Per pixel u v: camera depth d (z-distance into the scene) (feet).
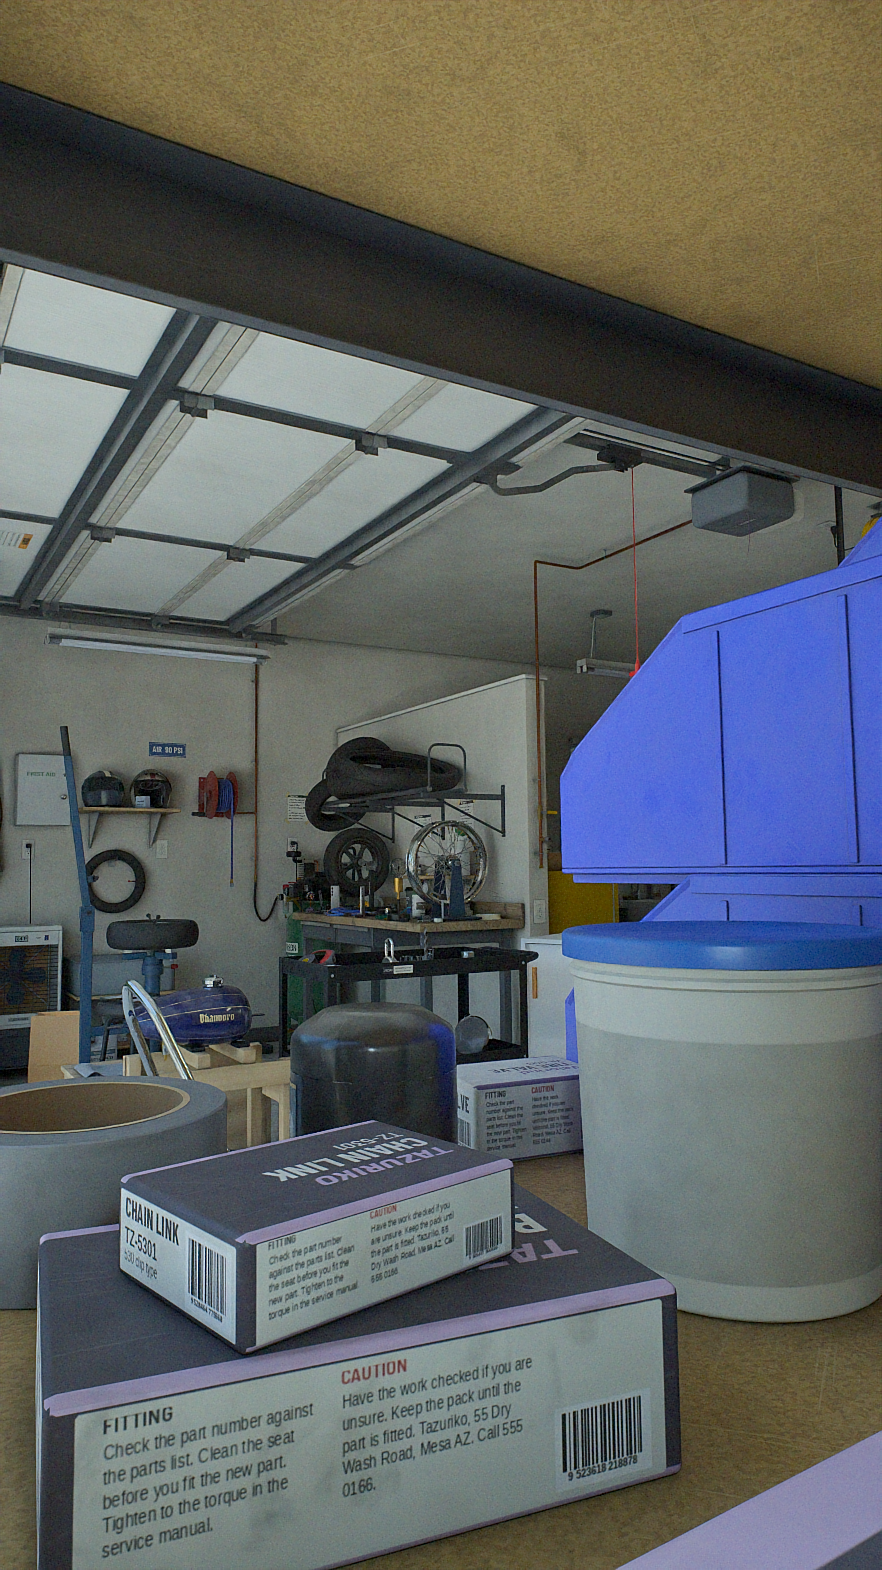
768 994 0.949
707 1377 0.843
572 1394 0.680
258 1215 0.659
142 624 16.948
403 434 9.882
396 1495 0.630
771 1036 0.947
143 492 11.327
